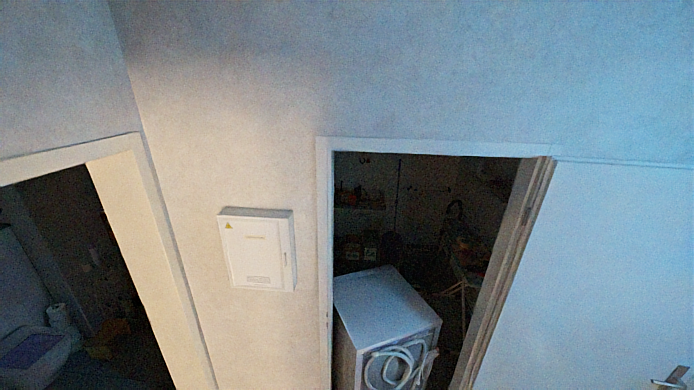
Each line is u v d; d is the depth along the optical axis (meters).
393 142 1.043
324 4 0.888
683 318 1.101
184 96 1.061
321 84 0.994
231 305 1.539
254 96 1.035
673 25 0.825
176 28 0.961
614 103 0.928
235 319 1.586
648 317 1.132
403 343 1.656
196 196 1.252
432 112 0.997
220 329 1.638
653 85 0.895
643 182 0.932
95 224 2.472
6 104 0.696
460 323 2.754
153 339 2.528
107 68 0.961
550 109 0.955
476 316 1.489
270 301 1.495
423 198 3.682
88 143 0.894
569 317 1.214
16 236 2.078
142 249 1.283
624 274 1.079
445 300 3.045
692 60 0.857
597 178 0.958
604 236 1.035
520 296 1.224
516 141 1.012
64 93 0.829
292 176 1.162
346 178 3.668
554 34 0.863
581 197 0.996
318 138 1.064
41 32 0.762
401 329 1.631
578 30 0.853
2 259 2.006
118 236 1.263
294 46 0.949
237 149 1.134
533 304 1.226
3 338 2.037
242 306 1.534
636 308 1.127
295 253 1.317
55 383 2.150
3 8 0.680
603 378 1.312
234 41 0.961
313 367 1.707
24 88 0.731
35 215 2.011
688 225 0.957
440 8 0.863
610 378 1.303
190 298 1.521
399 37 0.907
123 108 1.033
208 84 1.033
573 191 0.993
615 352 1.237
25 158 0.729
